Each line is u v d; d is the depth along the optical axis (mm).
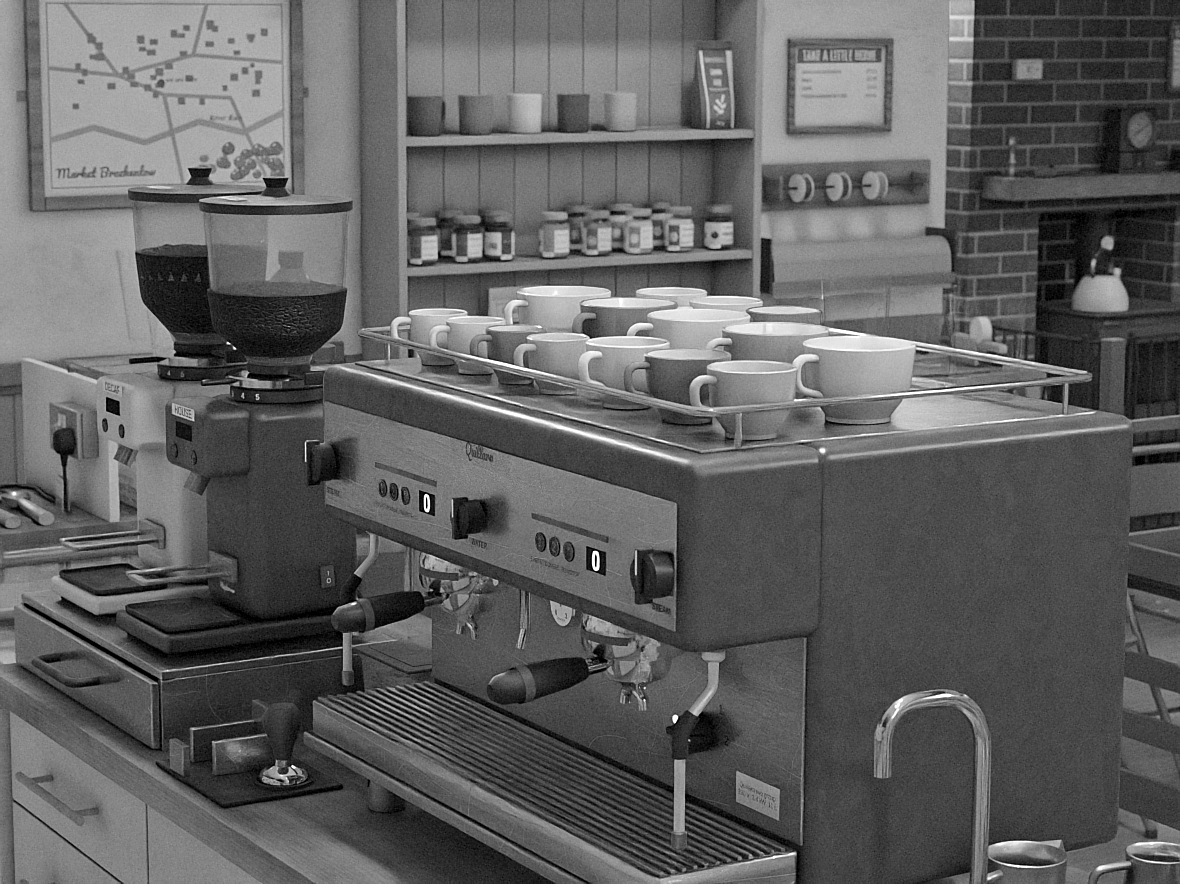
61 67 5702
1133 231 9761
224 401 3271
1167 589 4867
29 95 5664
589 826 2551
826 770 2354
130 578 3235
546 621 2733
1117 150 9236
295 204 3164
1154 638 7618
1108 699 2525
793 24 6714
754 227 6494
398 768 2715
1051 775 2500
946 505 2384
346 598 2866
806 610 2317
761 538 2279
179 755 3007
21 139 5690
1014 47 9060
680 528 2251
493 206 6307
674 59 6519
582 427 2413
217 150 5920
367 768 2771
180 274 3383
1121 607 2517
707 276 6663
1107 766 2537
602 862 2370
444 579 2704
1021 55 9081
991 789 2462
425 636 3269
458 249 6110
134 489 4637
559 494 2420
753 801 2425
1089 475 2471
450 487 2605
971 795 2450
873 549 2347
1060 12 9146
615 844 2382
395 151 5958
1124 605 2520
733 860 2345
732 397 2304
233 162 5944
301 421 3219
